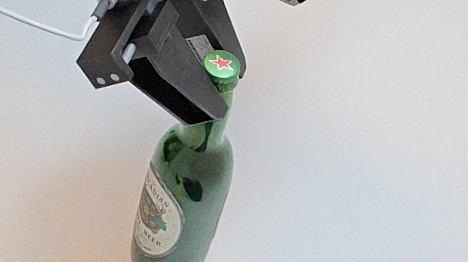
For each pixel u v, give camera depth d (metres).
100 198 0.944
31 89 1.002
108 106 1.004
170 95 0.741
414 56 1.097
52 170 0.954
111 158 0.970
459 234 0.978
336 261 0.943
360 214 0.975
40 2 1.065
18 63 1.017
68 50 1.035
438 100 1.067
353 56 1.084
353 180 0.996
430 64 1.093
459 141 1.041
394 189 0.996
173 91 0.744
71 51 1.035
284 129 1.018
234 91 1.036
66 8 1.066
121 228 0.930
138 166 0.970
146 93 0.723
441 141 1.038
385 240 0.963
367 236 0.962
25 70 1.014
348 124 1.033
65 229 0.922
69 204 0.936
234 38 0.772
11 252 0.901
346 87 1.059
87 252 0.912
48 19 1.054
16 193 0.935
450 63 1.098
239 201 0.964
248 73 1.051
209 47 0.761
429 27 1.123
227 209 0.957
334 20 1.109
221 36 0.759
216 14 0.759
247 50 1.068
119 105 1.006
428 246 0.966
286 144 1.008
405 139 1.033
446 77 1.086
